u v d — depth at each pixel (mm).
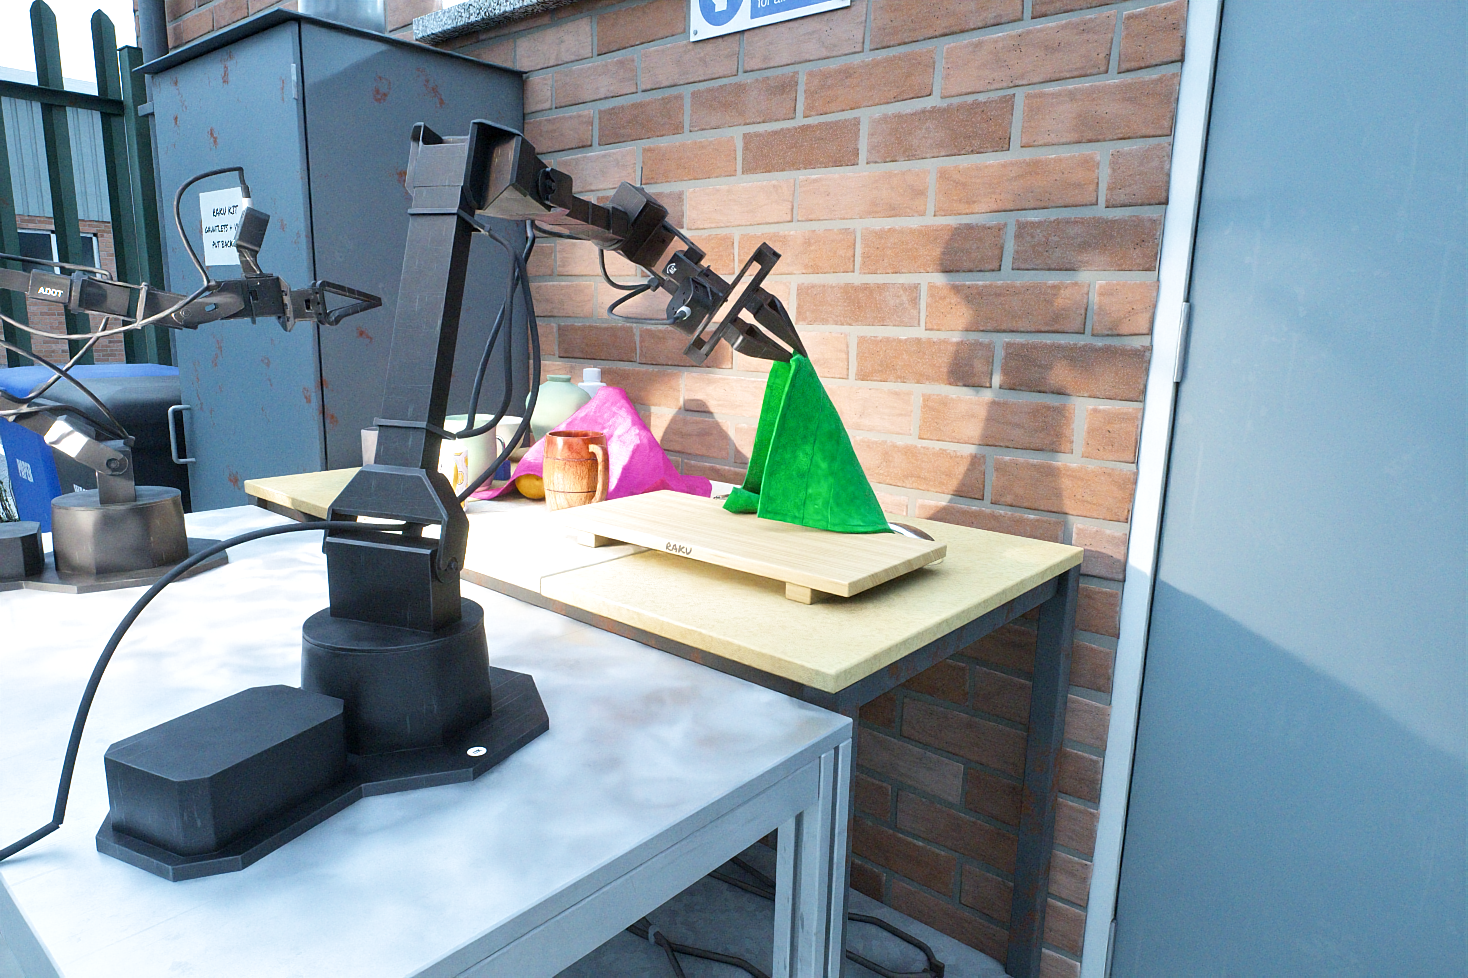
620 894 528
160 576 988
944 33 1180
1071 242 1112
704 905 1353
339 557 645
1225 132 1007
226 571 1042
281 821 528
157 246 2917
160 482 1933
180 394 1934
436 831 538
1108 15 1050
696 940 1277
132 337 3020
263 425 1652
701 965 1229
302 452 1566
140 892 476
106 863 500
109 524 988
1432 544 936
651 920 1317
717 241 1471
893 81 1236
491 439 1353
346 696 602
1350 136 935
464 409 1725
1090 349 1114
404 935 448
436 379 648
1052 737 1139
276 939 443
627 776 606
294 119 1430
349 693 601
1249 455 1034
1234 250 1016
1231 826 1099
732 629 801
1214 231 1026
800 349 1018
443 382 656
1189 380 1064
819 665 724
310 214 1466
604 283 1655
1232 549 1058
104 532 986
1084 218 1099
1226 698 1084
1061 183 1110
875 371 1312
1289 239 981
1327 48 938
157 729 540
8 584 954
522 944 476
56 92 2759
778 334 1005
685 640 812
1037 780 1160
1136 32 1034
